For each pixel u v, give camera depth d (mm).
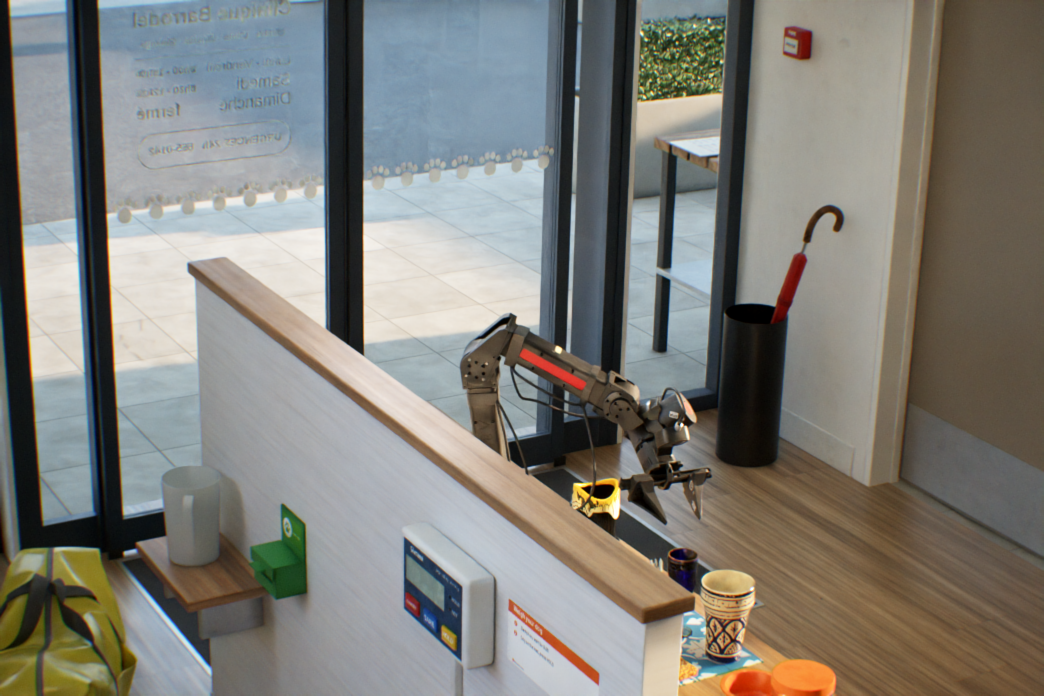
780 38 6043
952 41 5527
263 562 3532
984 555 5592
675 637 2560
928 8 5510
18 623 4453
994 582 5432
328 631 3495
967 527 5767
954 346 5742
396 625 3225
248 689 3934
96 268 5114
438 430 3036
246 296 3609
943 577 5455
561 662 2742
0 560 5386
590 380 3297
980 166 5515
